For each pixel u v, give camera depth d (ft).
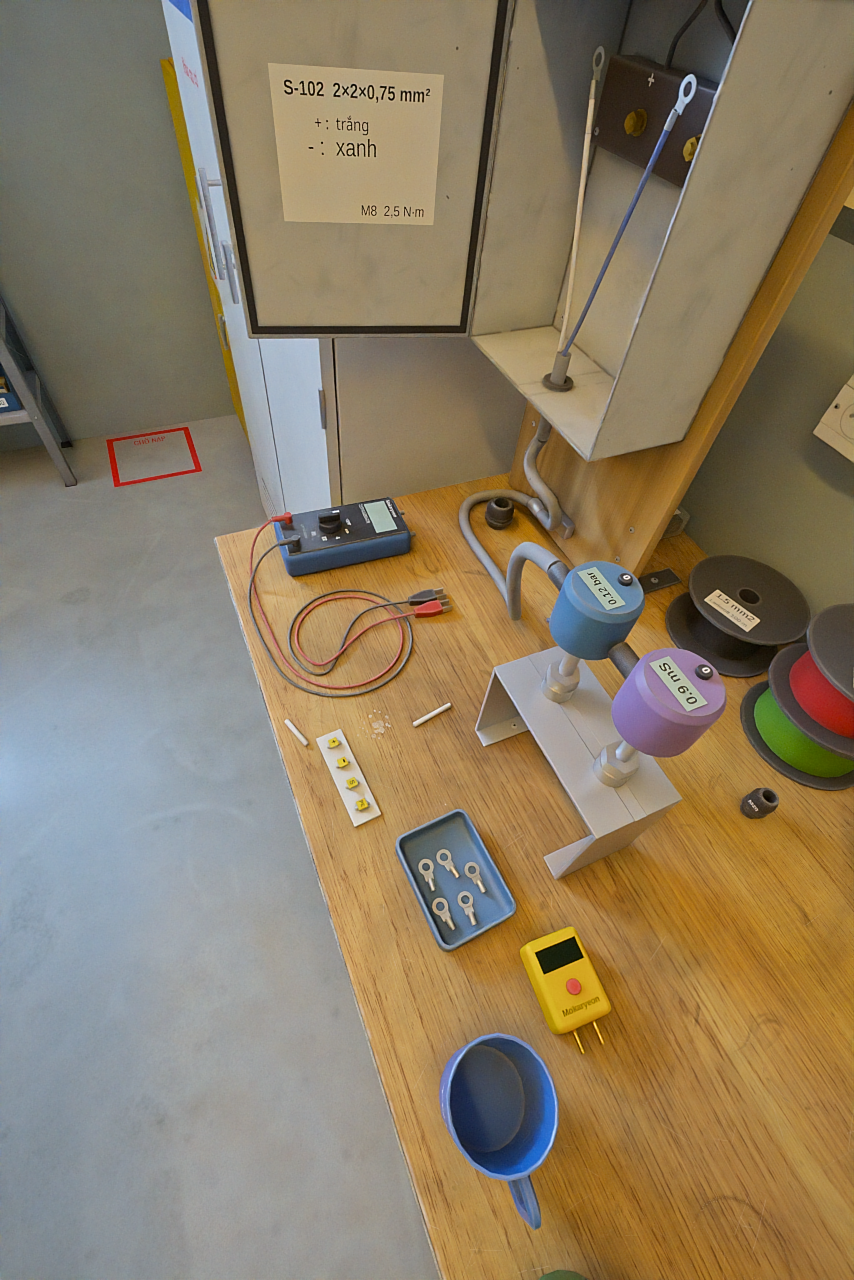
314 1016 3.888
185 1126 3.501
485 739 2.105
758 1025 1.623
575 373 2.096
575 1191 1.385
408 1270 3.201
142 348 7.031
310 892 4.363
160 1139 3.457
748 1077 1.547
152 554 6.384
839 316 2.023
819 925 1.800
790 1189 1.415
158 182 5.915
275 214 1.798
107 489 6.989
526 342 2.218
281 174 1.720
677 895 1.825
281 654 2.267
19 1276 3.085
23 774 4.761
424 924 1.720
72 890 4.254
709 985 1.676
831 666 1.813
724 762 2.129
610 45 1.675
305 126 1.642
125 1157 3.398
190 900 4.270
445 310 2.119
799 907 1.829
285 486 4.448
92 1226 3.217
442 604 2.488
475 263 2.007
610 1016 1.610
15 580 6.017
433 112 1.664
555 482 2.640
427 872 1.796
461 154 1.754
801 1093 1.534
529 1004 1.614
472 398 2.896
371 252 1.927
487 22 1.536
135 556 6.347
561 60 1.654
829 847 1.958
